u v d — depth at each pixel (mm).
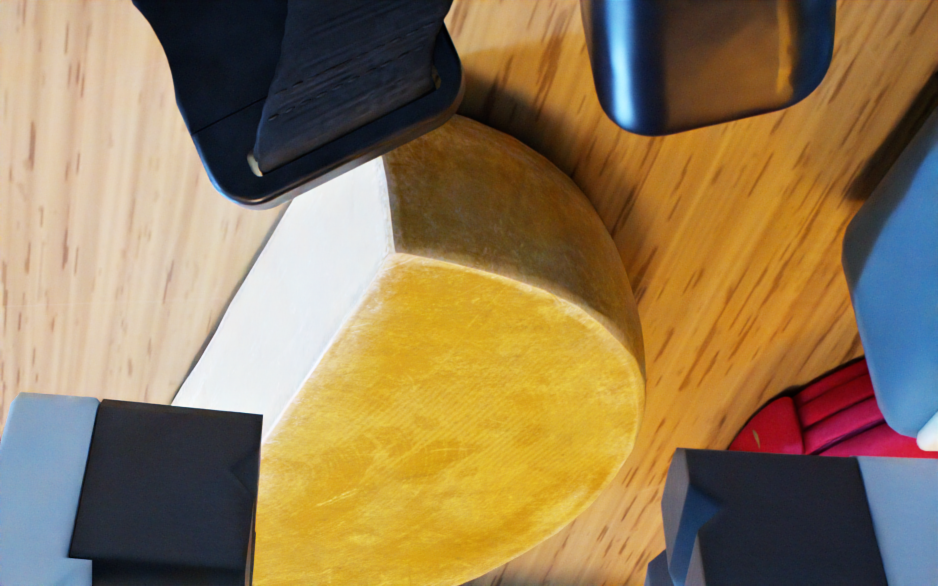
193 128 277
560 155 342
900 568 117
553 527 394
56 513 118
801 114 339
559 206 330
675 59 276
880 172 355
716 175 351
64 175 335
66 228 347
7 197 338
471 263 312
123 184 338
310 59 271
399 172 311
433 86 271
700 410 417
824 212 363
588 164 345
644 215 359
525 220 321
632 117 288
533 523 391
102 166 334
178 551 116
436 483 370
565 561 470
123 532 117
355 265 318
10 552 115
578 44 319
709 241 367
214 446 124
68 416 126
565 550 465
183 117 278
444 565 404
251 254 358
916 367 334
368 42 269
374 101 271
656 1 268
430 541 393
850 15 320
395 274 312
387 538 389
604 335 335
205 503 120
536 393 348
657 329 390
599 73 286
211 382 375
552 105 331
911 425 340
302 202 338
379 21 269
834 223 366
